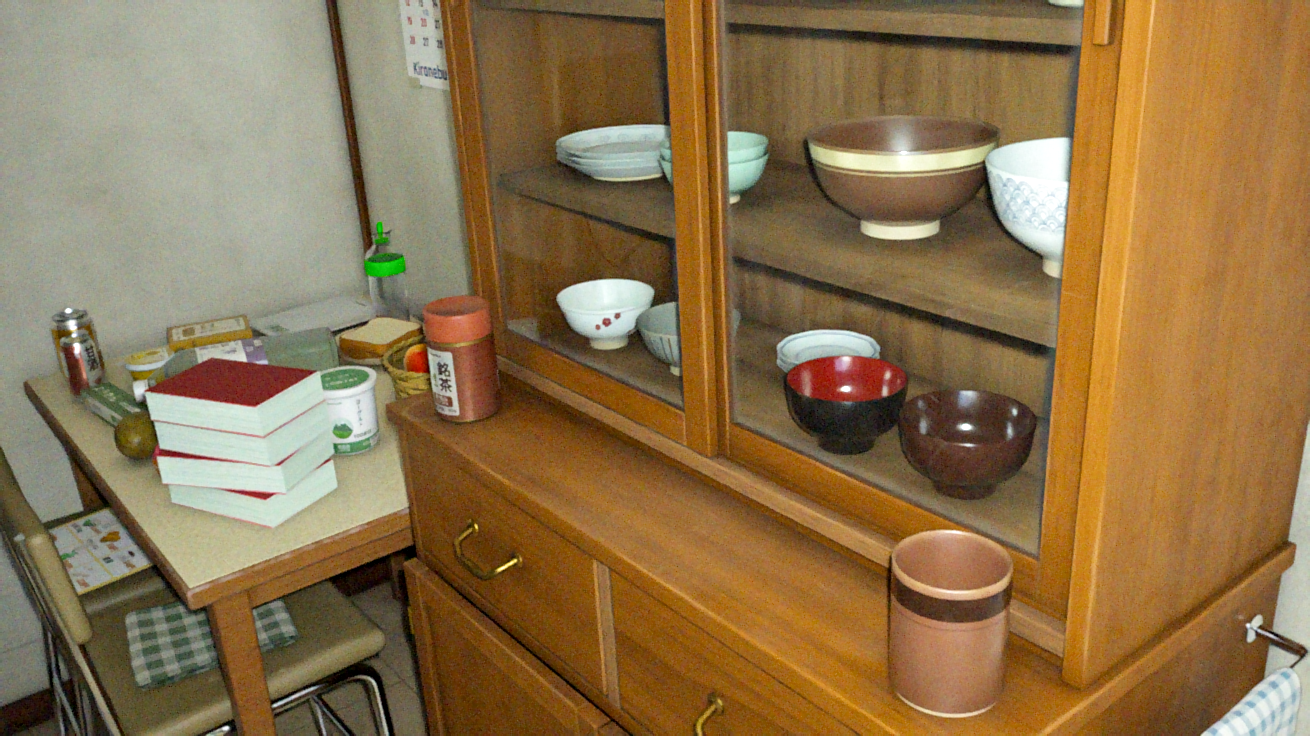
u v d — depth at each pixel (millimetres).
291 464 1593
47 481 2286
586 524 1143
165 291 2330
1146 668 909
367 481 1707
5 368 2184
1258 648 1077
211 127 2301
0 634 2308
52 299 2203
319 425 1648
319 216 2489
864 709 864
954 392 1125
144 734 1580
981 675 837
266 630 1766
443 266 2318
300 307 2430
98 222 2217
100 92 2159
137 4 2159
